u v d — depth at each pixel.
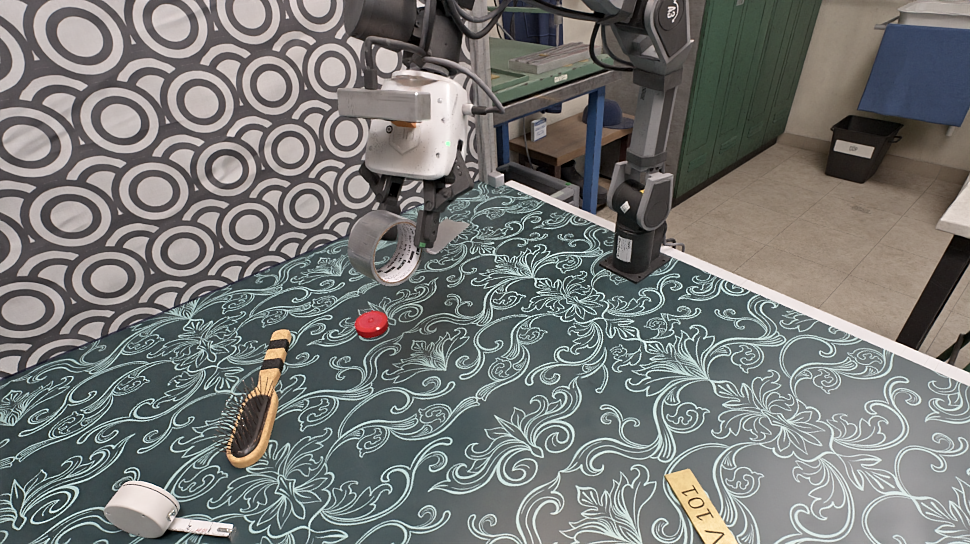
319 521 0.536
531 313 0.793
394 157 0.519
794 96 2.978
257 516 0.545
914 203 2.451
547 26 1.998
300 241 0.968
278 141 0.864
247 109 0.812
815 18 2.706
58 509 0.568
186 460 0.610
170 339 0.799
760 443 0.578
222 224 0.860
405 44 0.460
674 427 0.603
